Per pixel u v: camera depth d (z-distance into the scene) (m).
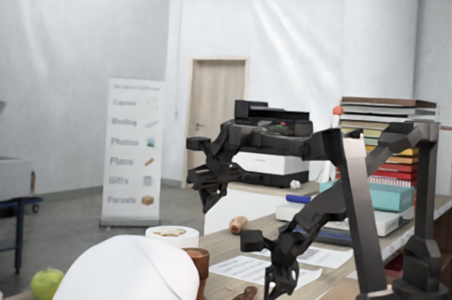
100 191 8.103
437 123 1.183
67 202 7.252
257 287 1.506
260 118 3.332
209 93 9.077
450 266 3.793
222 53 8.783
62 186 7.469
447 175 3.514
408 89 6.839
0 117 6.569
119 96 6.016
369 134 3.104
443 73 7.212
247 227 2.244
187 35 9.100
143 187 6.110
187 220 6.585
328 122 7.942
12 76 6.680
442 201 3.255
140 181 6.100
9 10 6.589
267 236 2.109
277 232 2.187
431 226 1.222
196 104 9.194
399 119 3.020
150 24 8.867
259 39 8.478
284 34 8.282
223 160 1.216
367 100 3.125
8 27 6.591
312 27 8.074
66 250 5.004
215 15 8.852
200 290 1.326
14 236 5.382
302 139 0.965
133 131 6.065
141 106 6.077
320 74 8.007
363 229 0.860
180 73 9.157
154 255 1.050
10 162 4.123
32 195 6.521
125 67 8.416
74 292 0.988
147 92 6.088
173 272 1.030
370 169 1.162
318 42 8.028
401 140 1.161
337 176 3.193
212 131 9.042
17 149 6.805
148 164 6.115
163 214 6.850
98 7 7.850
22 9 6.747
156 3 8.967
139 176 6.096
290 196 2.505
